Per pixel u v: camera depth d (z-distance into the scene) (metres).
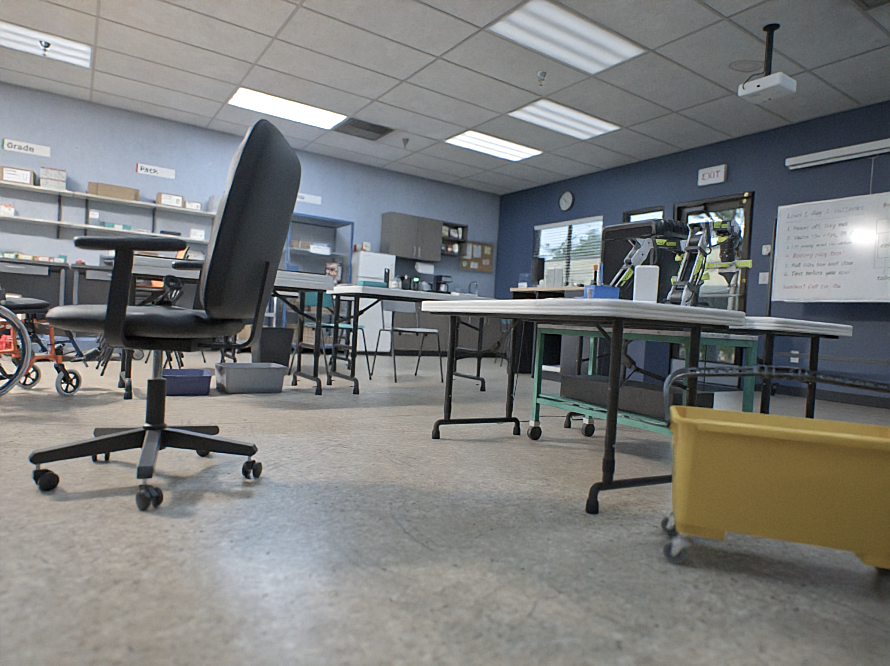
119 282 1.425
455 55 4.715
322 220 7.453
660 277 2.855
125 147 6.542
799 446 1.195
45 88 6.020
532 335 6.364
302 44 4.685
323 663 0.849
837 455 1.172
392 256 7.865
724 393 5.475
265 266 1.700
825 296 4.986
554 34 4.277
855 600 1.169
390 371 5.648
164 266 3.090
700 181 6.498
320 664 0.846
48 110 6.124
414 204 8.721
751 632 1.015
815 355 2.384
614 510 1.664
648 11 3.902
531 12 3.998
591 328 2.325
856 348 5.181
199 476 1.750
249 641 0.894
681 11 3.878
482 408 3.531
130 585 1.048
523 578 1.177
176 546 1.230
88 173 6.356
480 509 1.600
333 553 1.244
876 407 5.027
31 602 0.969
